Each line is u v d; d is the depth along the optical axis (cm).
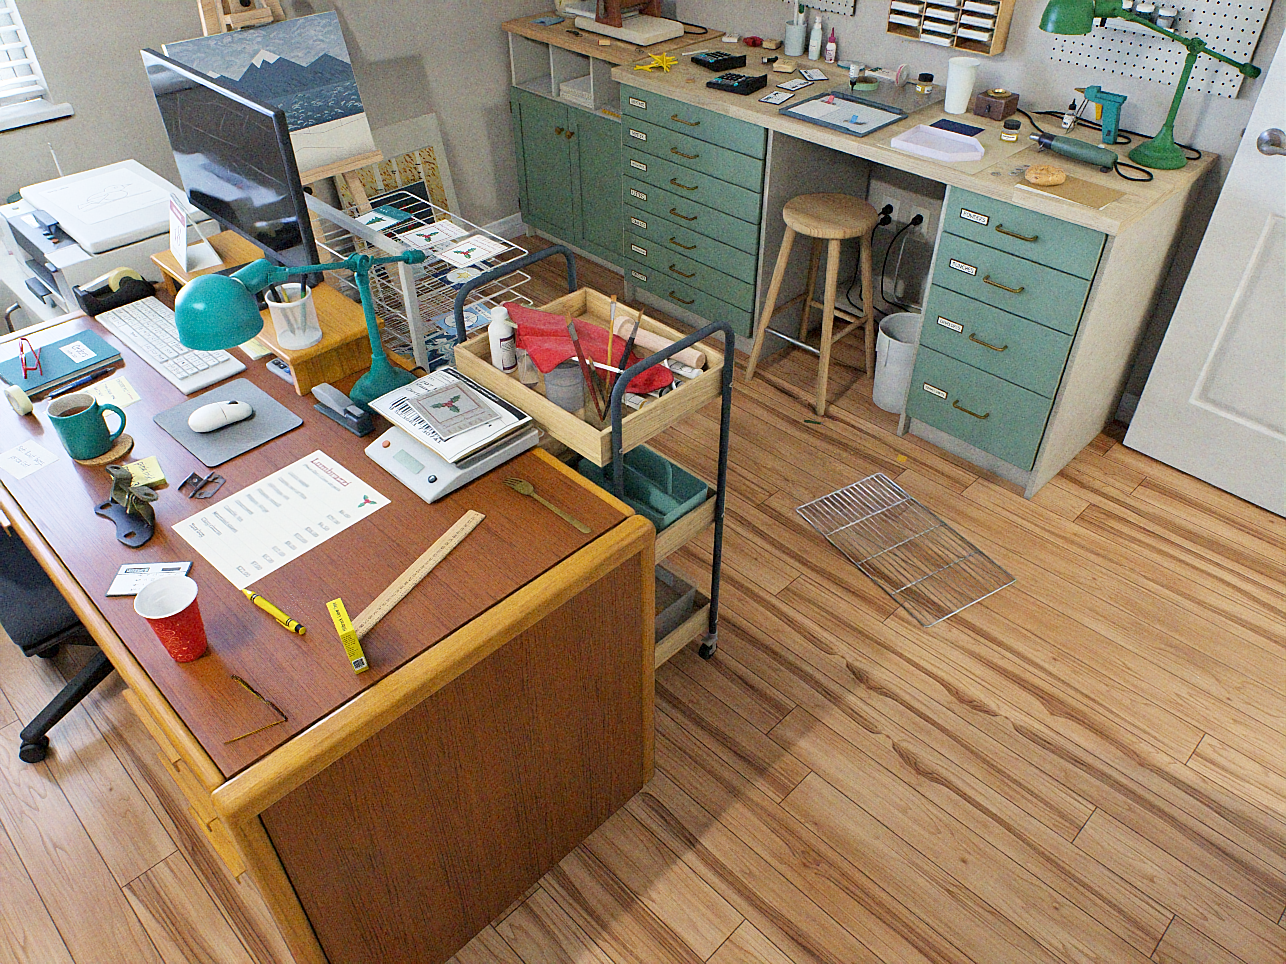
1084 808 197.9
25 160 270.1
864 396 315.7
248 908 181.9
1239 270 247.2
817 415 307.4
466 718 143.6
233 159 180.1
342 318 189.9
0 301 265.9
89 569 148.3
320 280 179.9
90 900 183.2
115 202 227.7
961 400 273.1
